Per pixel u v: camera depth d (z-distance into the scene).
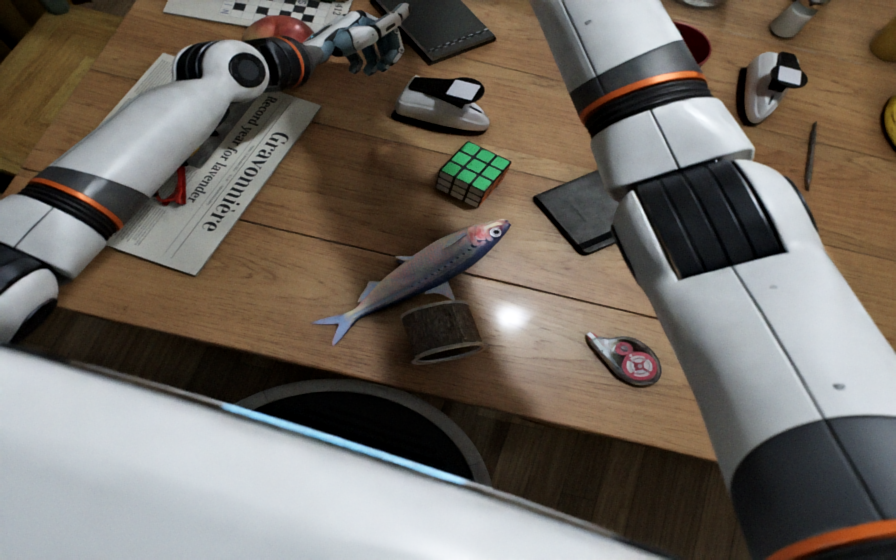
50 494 0.105
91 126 0.809
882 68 0.955
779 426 0.268
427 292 0.761
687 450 0.740
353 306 0.761
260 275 0.764
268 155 0.811
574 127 0.872
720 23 0.955
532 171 0.843
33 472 0.106
